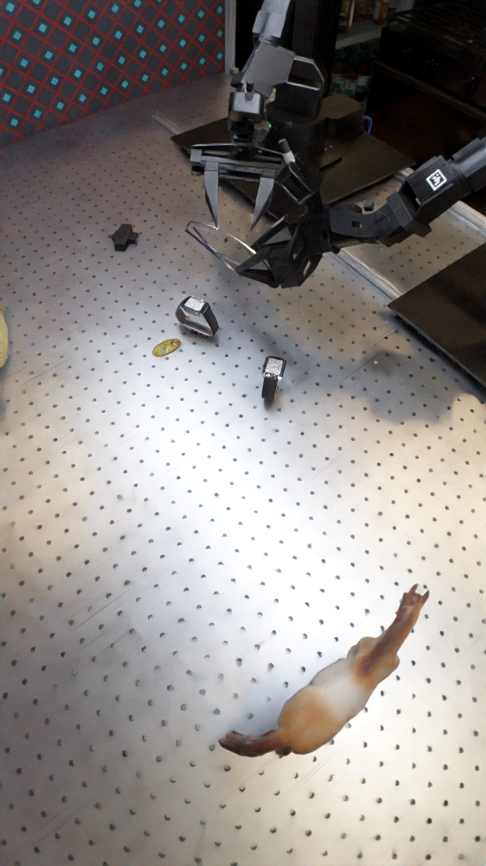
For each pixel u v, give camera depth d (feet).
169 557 1.975
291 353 2.534
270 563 1.975
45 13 2.968
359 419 2.340
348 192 3.125
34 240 2.928
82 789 1.548
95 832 1.482
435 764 1.617
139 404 2.344
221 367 2.473
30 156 3.412
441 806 1.547
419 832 1.505
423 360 2.539
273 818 1.527
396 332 2.631
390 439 2.289
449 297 2.663
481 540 2.050
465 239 3.065
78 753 1.606
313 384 2.437
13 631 1.805
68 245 2.909
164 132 3.601
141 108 3.796
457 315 2.595
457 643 1.834
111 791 1.550
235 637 1.828
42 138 3.544
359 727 1.680
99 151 3.450
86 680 1.731
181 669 1.764
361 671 1.408
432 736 1.665
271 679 1.757
